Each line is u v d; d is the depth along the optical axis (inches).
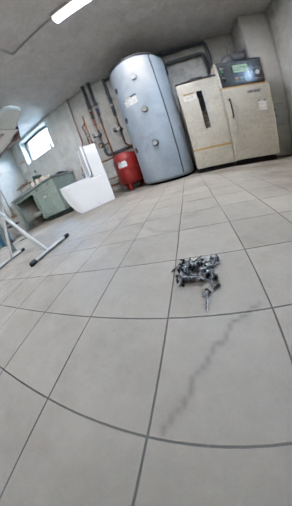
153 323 11.79
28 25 23.96
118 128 90.58
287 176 35.04
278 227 17.20
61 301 17.70
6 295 23.90
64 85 70.20
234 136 63.87
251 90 50.32
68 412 6.79
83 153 70.34
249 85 49.28
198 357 8.49
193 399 6.47
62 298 18.20
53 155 114.17
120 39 48.16
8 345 12.77
